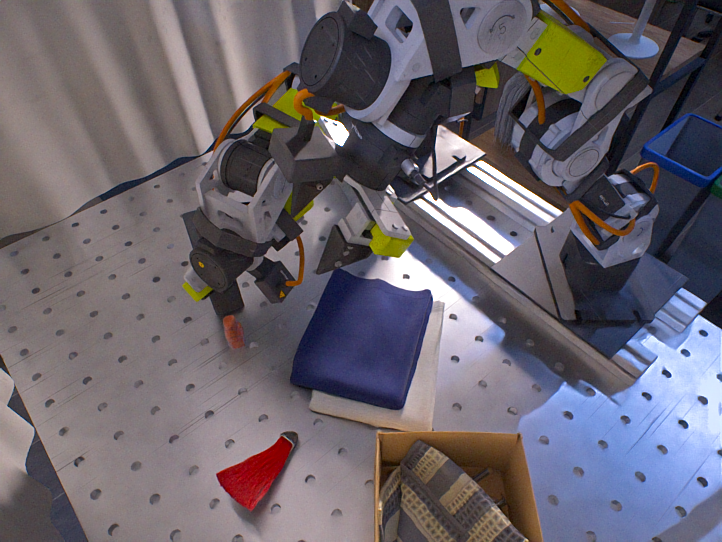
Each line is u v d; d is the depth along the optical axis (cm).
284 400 69.4
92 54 79.8
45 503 60.1
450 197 94.5
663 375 72.8
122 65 84.2
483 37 35.8
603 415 67.9
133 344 75.1
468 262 84.6
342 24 34.9
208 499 61.5
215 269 56.2
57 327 77.1
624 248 66.7
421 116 40.9
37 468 144.2
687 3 126.5
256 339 75.5
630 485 62.3
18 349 74.8
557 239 80.2
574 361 72.9
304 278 82.7
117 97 86.3
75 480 63.1
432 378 69.7
